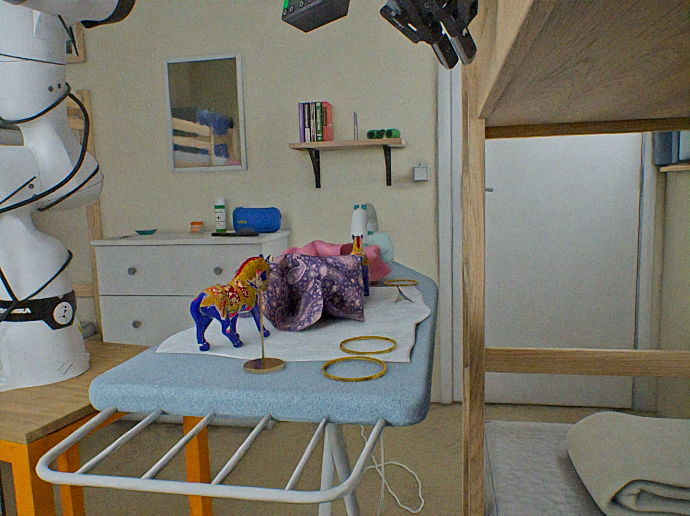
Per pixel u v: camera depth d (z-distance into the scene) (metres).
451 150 2.543
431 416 2.507
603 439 1.167
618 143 2.368
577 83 0.844
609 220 2.416
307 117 2.444
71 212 2.905
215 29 2.631
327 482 0.985
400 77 2.501
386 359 0.575
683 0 0.466
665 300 2.362
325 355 0.597
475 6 0.596
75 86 2.806
